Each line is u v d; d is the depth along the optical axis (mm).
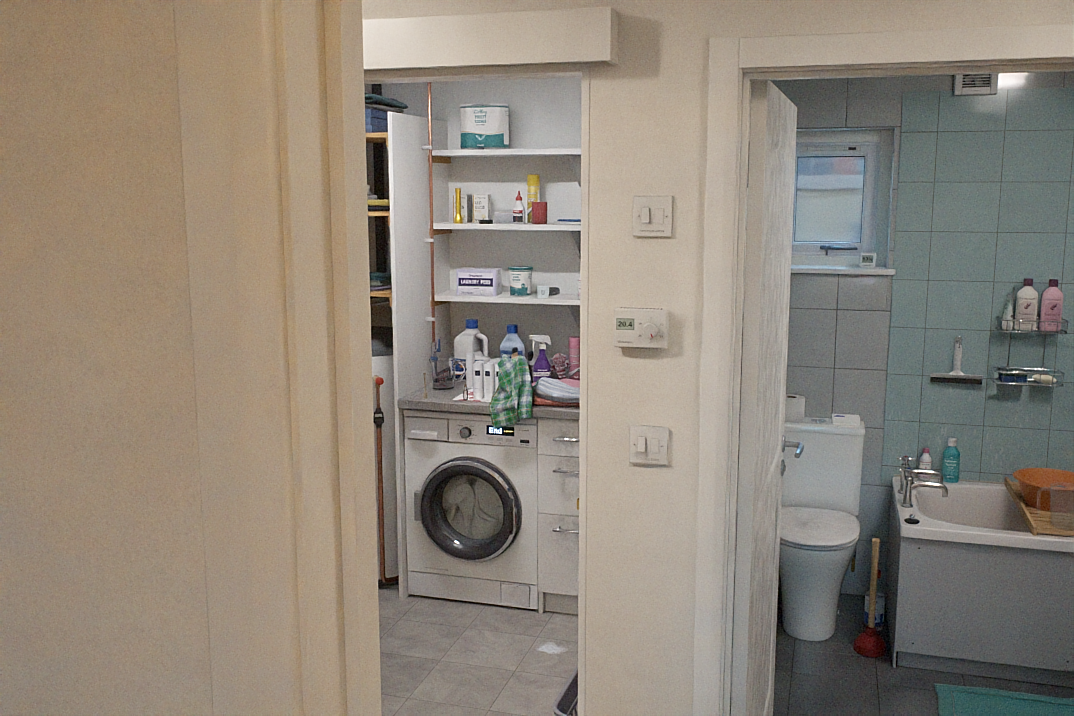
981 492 4177
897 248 4192
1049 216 4014
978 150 4049
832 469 4234
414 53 2169
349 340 671
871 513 4399
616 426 2250
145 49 626
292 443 639
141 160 639
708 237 2112
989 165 4047
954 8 1931
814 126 4217
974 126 4040
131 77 632
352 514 691
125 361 666
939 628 3717
